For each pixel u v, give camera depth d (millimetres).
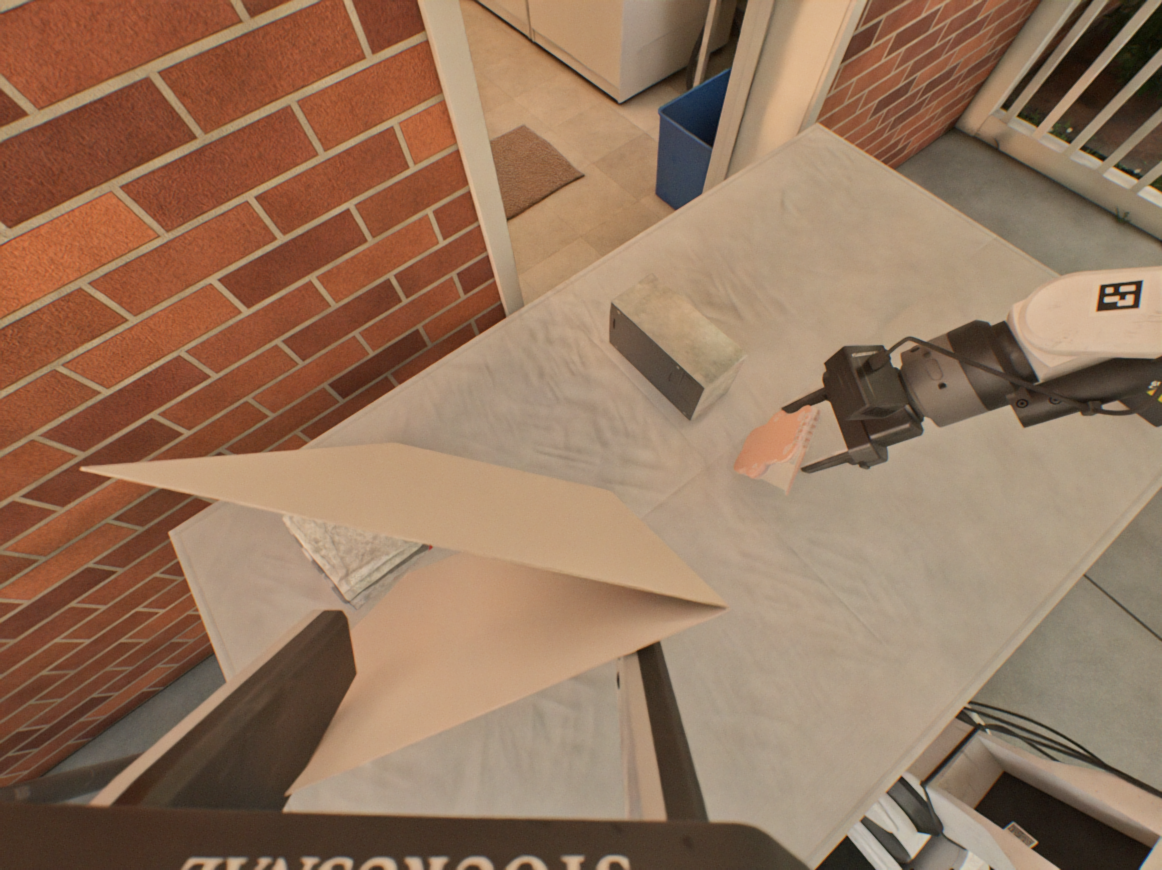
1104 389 376
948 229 766
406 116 598
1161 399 593
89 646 962
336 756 96
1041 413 404
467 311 939
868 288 727
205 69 451
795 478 614
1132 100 1954
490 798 495
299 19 467
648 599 111
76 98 412
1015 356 409
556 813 487
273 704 86
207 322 631
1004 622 535
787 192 816
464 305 921
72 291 512
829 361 460
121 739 1237
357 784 506
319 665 101
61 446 628
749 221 794
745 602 558
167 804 64
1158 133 1871
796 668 528
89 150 441
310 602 584
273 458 136
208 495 87
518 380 694
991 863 533
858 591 556
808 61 1104
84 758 1223
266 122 511
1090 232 1735
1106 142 1865
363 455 184
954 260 740
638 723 75
